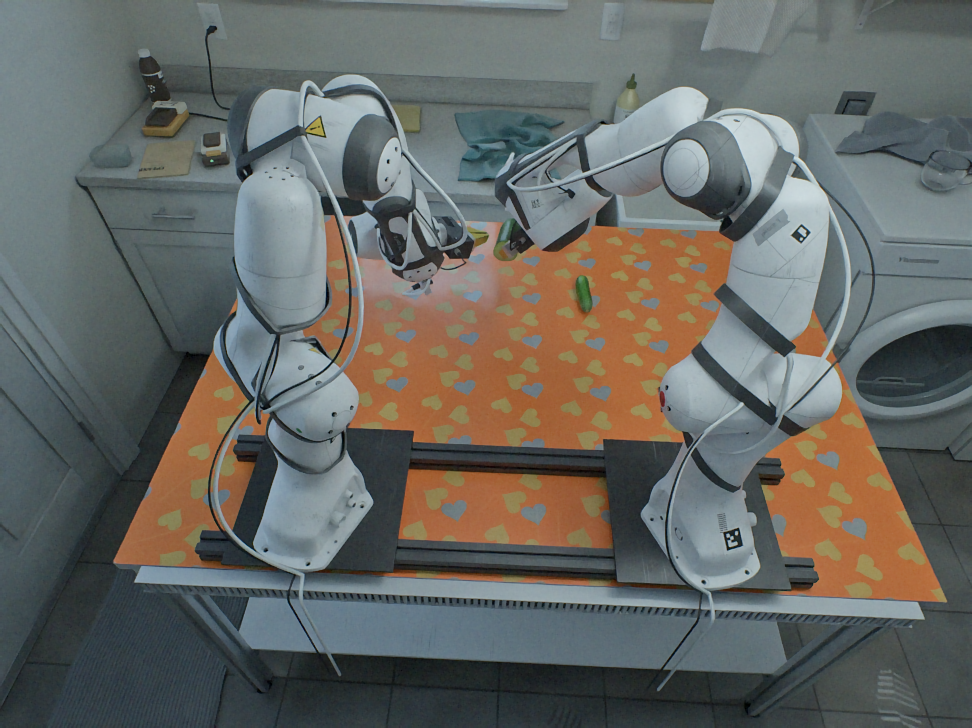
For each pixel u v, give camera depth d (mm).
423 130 2112
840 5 1971
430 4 1965
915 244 1661
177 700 1730
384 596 1080
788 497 1210
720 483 966
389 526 1101
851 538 1154
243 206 708
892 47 2055
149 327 2342
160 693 1741
